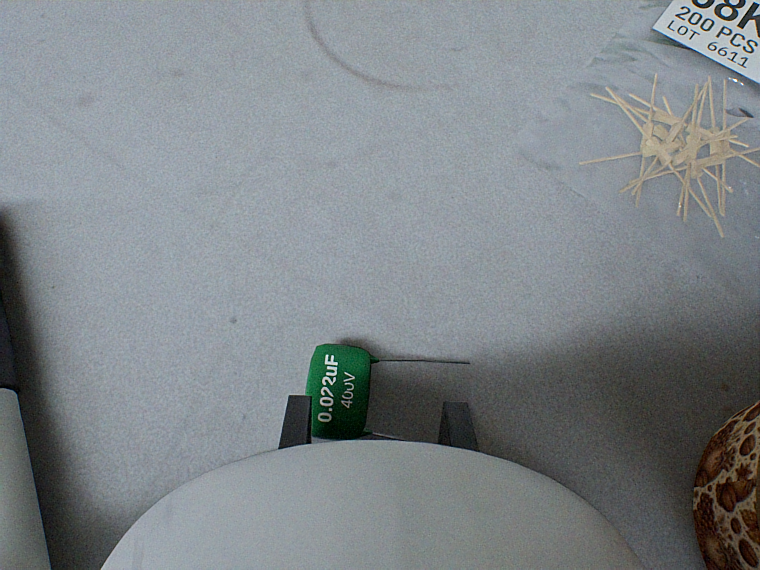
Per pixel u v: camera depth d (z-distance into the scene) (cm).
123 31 15.8
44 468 11.7
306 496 6.2
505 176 14.0
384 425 11.9
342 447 7.0
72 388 12.3
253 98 14.9
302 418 9.5
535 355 12.4
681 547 11.1
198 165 14.2
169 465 11.7
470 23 15.7
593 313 12.7
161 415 12.1
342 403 11.3
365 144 14.4
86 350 12.6
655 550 11.0
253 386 12.3
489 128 14.5
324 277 13.1
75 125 14.7
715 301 12.8
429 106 14.8
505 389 12.2
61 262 13.3
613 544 6.8
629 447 11.7
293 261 13.3
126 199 13.9
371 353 12.5
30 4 16.1
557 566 5.8
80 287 13.1
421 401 12.1
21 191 14.0
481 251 13.3
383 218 13.6
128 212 13.8
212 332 12.7
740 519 9.3
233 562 5.6
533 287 13.0
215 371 12.4
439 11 15.9
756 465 9.1
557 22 15.7
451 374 12.3
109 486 11.6
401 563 5.4
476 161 14.2
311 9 16.0
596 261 13.2
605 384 12.2
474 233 13.5
